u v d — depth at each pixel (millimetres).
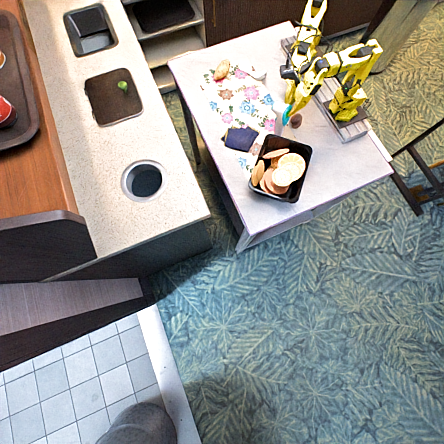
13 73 470
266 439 1293
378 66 1905
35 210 397
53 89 805
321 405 1338
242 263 1550
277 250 1575
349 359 1403
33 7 909
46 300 644
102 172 723
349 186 789
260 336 1432
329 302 1489
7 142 407
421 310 1482
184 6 1483
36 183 410
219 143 829
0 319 500
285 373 1380
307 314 1469
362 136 842
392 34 1661
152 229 676
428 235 1614
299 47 677
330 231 1615
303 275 1533
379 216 1647
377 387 1365
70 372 1370
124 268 947
